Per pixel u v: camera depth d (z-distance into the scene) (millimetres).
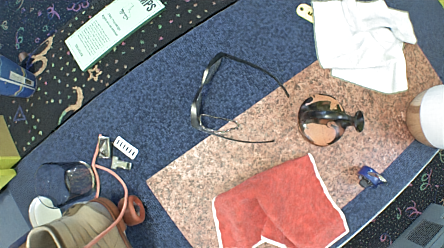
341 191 435
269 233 401
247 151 444
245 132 448
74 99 457
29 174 440
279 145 445
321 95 434
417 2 484
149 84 460
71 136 449
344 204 432
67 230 242
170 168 441
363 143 445
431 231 1243
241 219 395
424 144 408
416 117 395
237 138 447
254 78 461
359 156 442
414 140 447
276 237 403
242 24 473
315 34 469
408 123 430
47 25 1580
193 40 469
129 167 430
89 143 448
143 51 467
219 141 446
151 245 427
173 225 431
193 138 449
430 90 379
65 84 461
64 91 459
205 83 440
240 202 385
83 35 461
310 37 470
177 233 429
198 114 451
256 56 466
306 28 473
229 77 461
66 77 463
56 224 236
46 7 1598
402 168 441
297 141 446
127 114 454
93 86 460
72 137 449
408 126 434
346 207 434
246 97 457
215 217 426
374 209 432
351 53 433
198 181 438
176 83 460
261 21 474
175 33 471
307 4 479
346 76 458
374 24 442
